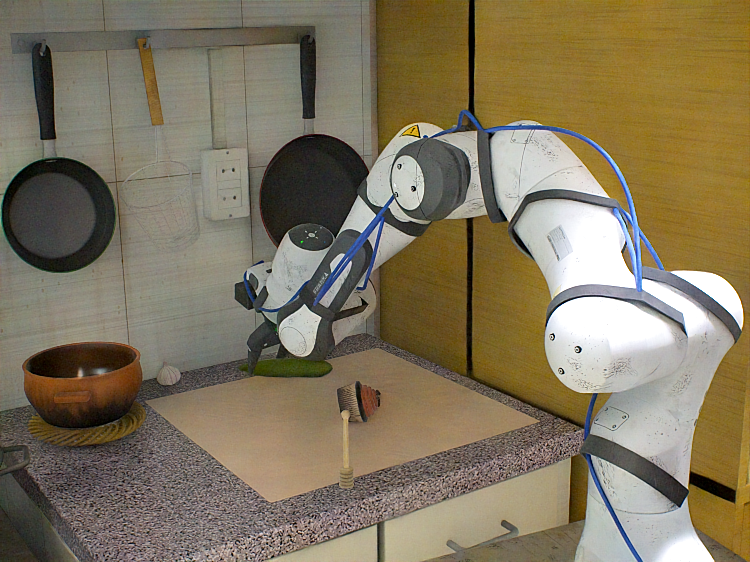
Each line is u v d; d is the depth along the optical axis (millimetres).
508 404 1680
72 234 1675
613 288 1051
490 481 1482
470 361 1857
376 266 1453
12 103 1601
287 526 1296
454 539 1477
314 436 1563
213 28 1758
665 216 1429
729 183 1331
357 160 1930
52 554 1405
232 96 1808
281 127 1875
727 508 1415
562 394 1663
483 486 1477
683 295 1083
